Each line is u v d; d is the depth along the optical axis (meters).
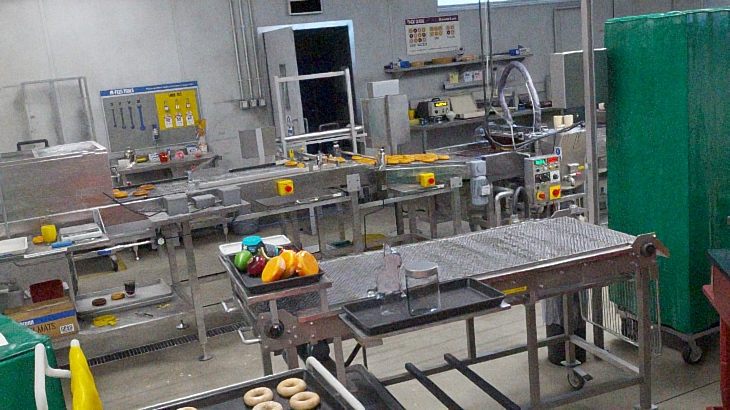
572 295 3.677
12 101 7.063
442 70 8.972
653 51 3.673
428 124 8.216
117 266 6.887
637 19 3.739
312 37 10.858
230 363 4.513
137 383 4.357
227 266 2.933
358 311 2.635
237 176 5.221
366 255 3.280
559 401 3.071
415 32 8.739
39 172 4.069
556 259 2.951
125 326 4.387
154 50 7.539
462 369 3.378
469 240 3.358
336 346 2.702
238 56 7.908
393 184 5.502
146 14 7.457
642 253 3.072
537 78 9.575
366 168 4.885
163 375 4.434
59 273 5.721
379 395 3.044
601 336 4.125
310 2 8.092
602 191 6.811
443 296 2.710
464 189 5.528
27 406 2.407
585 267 2.997
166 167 7.216
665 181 3.747
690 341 3.834
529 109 8.753
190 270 4.495
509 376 3.969
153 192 4.687
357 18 8.414
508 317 4.805
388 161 5.172
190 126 7.785
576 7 9.645
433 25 8.826
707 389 3.619
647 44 3.700
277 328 2.574
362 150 8.674
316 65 10.427
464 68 8.947
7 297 4.543
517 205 5.285
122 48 7.408
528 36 9.424
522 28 9.368
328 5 8.247
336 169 4.799
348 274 3.028
